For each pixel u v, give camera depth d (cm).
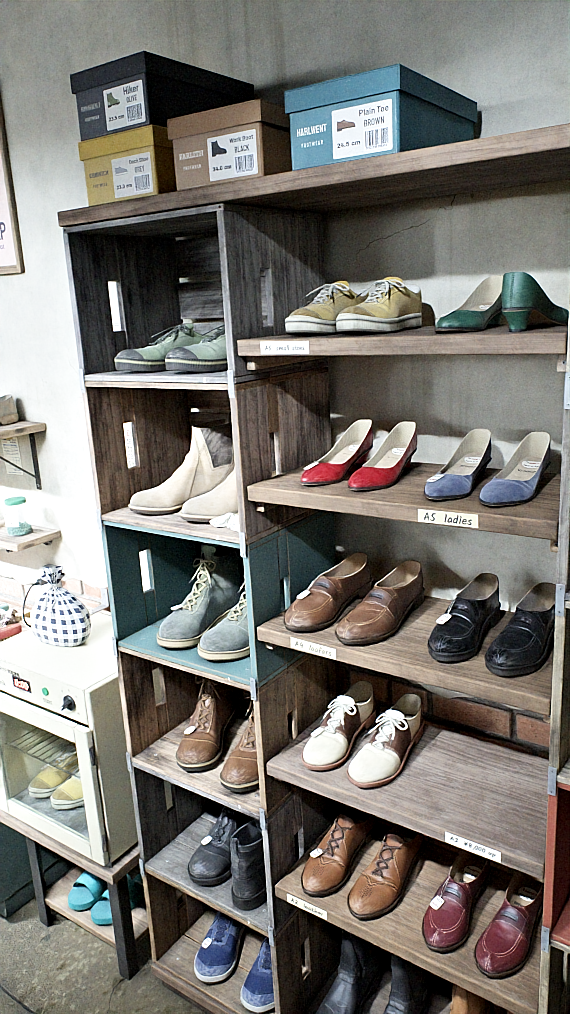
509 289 113.6
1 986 216.9
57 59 196.7
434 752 165.0
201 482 177.9
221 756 190.3
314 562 172.9
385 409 166.8
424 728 174.3
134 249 174.3
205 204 136.6
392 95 113.1
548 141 101.1
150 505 170.2
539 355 144.9
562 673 119.3
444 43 140.9
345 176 119.0
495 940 150.0
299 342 133.3
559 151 102.9
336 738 164.5
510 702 126.8
